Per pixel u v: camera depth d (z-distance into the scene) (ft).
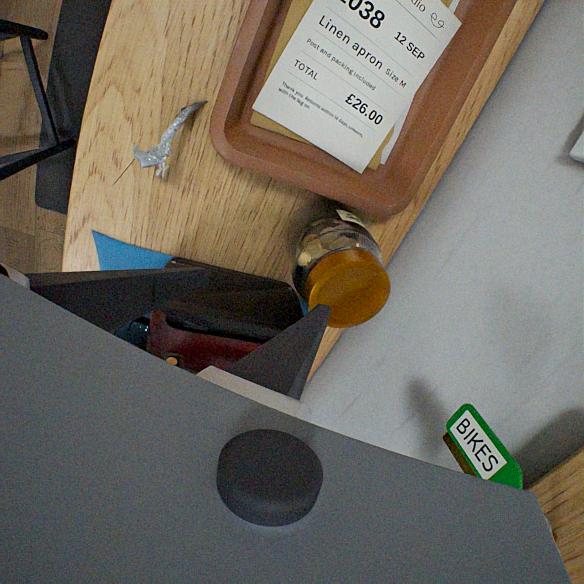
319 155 0.821
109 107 0.662
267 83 0.690
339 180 0.809
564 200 0.580
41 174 3.167
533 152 0.670
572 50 0.604
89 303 0.267
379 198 0.843
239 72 0.592
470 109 0.827
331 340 1.229
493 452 0.471
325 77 0.705
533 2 0.675
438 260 0.889
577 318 0.509
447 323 0.800
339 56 0.683
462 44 0.675
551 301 0.564
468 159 0.867
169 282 0.365
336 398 1.154
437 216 0.936
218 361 0.790
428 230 0.959
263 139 0.769
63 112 2.886
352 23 0.644
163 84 0.663
